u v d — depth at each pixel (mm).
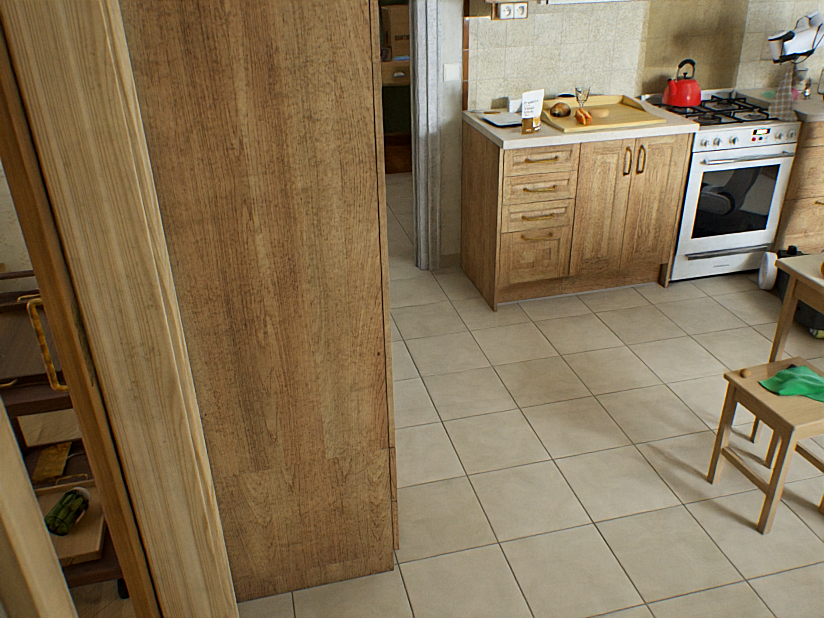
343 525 2090
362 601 2127
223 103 1479
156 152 1491
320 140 1563
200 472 1648
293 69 1482
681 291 3859
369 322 1801
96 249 1353
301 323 1756
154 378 1505
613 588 2150
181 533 1708
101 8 1177
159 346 1475
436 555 2279
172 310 1454
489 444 2757
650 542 2306
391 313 3706
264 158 1551
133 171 1305
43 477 2451
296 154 1564
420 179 3903
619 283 3888
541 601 2114
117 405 1513
